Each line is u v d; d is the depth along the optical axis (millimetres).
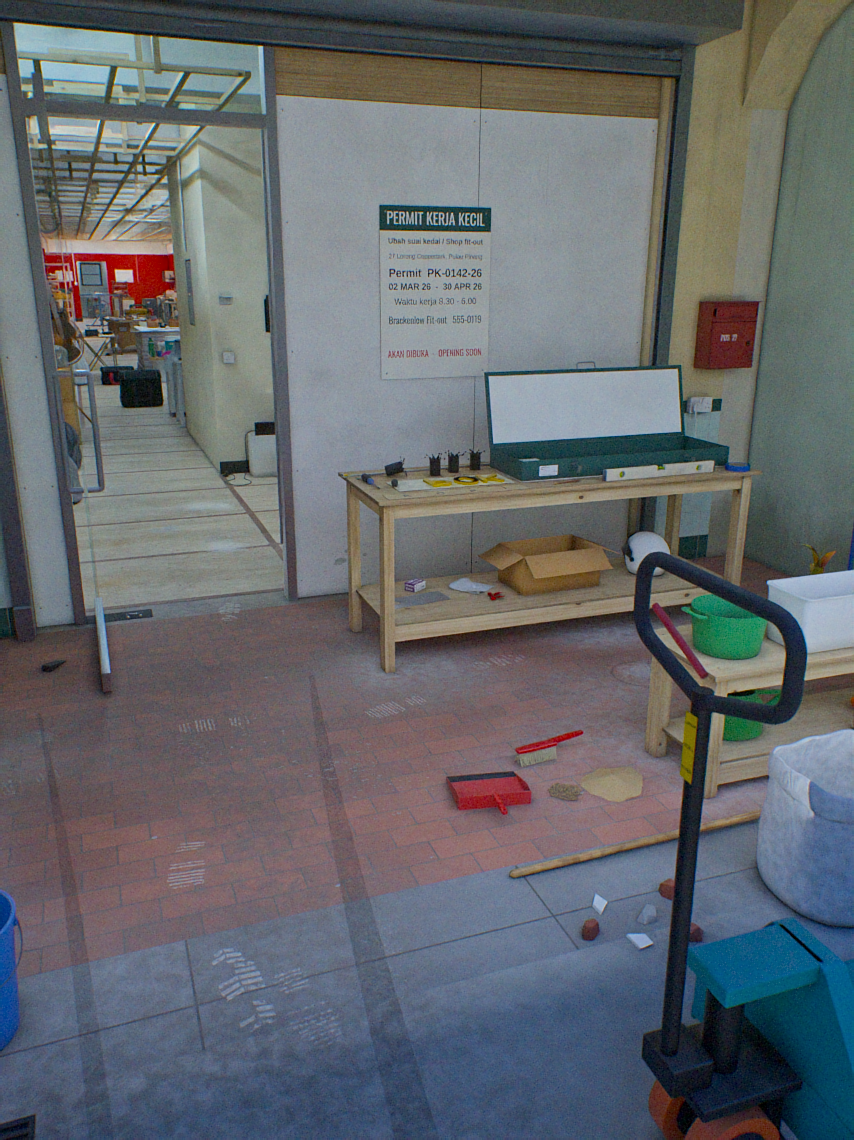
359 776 3228
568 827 2934
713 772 3073
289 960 2367
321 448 4817
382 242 4617
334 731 3547
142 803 3066
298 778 3216
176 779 3211
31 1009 2218
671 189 4888
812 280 5026
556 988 2276
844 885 2435
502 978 2307
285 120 4318
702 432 5486
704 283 5206
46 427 4345
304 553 4949
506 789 3141
